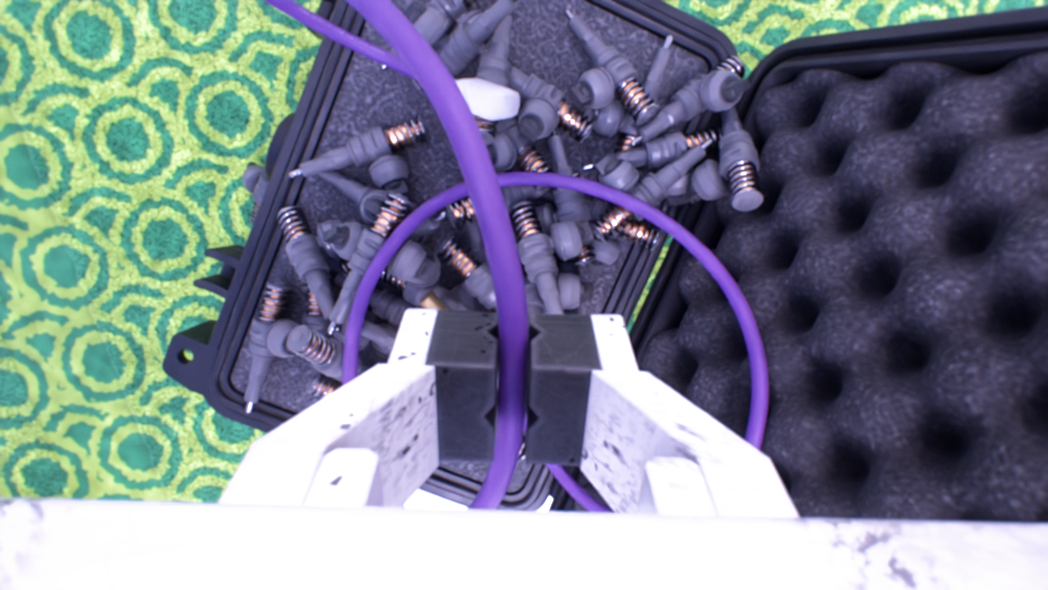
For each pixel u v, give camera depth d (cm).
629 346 8.3
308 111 20.9
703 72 21.5
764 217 19.2
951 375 12.7
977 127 14.2
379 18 8.2
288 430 6.4
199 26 26.7
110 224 27.7
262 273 21.5
